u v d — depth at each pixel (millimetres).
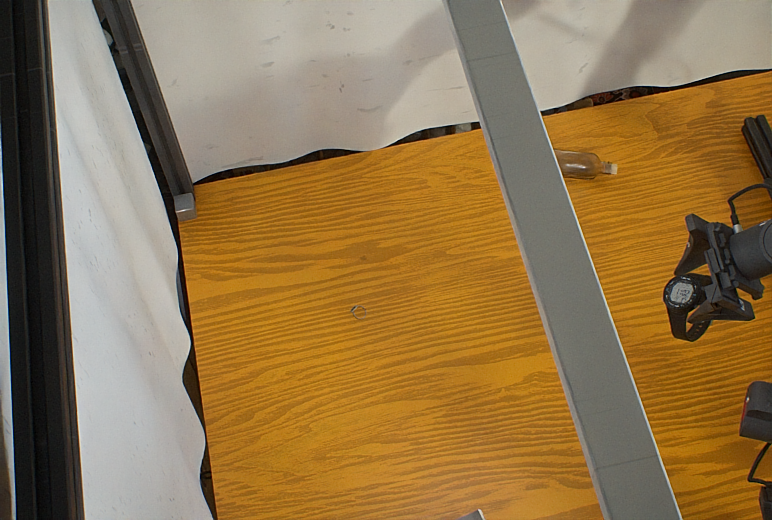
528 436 1527
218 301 1655
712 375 1558
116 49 2420
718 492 1475
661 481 612
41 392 683
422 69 1675
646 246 1666
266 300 1652
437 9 1580
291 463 1524
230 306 1650
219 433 1551
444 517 1476
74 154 1055
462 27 782
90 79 1282
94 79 1310
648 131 1771
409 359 1593
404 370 1585
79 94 1171
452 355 1593
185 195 1720
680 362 1570
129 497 1050
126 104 1502
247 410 1566
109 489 978
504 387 1564
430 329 1615
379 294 1648
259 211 1731
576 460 1506
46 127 778
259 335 1624
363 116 1709
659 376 1561
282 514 1489
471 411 1549
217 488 1511
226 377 1593
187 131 1668
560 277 679
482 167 1752
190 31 1516
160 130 1604
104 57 1373
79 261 1008
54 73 1100
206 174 1764
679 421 1527
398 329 1618
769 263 1311
